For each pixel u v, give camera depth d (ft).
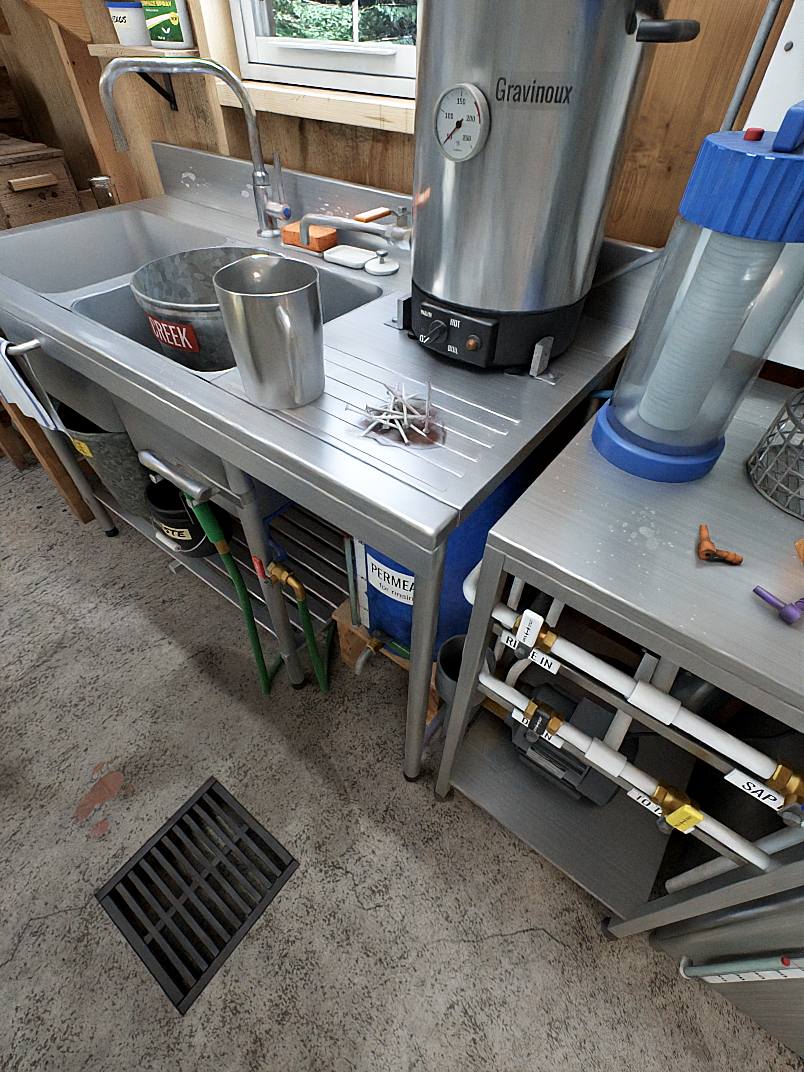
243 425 2.100
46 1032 2.933
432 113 1.891
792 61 1.807
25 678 4.458
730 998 2.839
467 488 1.850
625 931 3.053
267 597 3.422
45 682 4.435
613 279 2.726
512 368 2.429
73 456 4.883
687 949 2.812
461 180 1.935
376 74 3.249
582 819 3.328
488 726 3.749
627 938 3.277
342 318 2.840
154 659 4.609
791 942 2.132
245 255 3.370
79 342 2.615
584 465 1.955
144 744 4.080
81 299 2.959
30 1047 2.890
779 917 2.096
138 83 4.504
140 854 3.554
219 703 4.330
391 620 3.498
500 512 2.751
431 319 2.382
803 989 2.294
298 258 3.499
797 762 2.570
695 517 1.763
